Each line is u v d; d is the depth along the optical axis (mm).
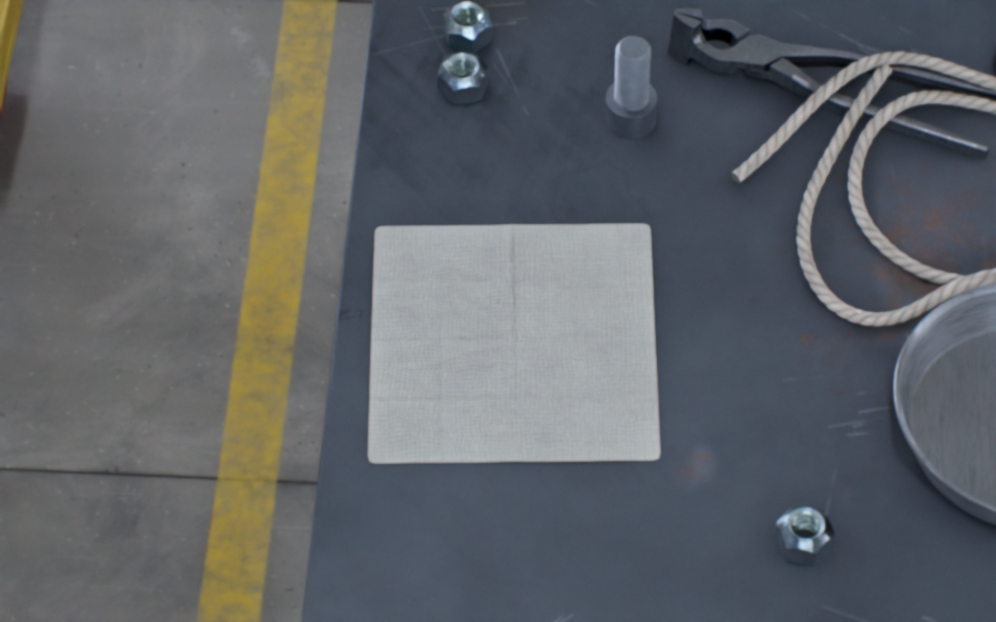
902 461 1448
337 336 1498
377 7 1638
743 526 1425
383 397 1473
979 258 1525
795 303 1508
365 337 1498
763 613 1395
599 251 1528
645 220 1543
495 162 1568
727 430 1460
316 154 2308
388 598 1402
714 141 1575
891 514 1429
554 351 1489
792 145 1573
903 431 1410
